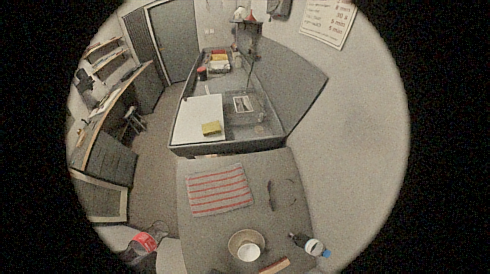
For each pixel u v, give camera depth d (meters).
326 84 0.263
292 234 0.283
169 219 0.898
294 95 0.447
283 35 0.401
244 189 0.409
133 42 1.100
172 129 0.558
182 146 0.502
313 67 0.290
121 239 0.307
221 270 0.207
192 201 0.374
